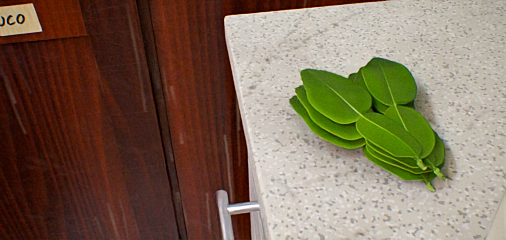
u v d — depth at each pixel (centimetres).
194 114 77.2
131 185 81.2
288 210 35.1
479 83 44.5
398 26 50.9
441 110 42.1
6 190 79.0
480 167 37.7
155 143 76.8
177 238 90.8
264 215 35.7
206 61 71.8
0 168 76.2
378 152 36.7
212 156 82.9
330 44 48.8
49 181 79.2
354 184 36.7
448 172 37.4
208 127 79.1
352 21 51.6
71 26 63.4
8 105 69.8
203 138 80.3
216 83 74.3
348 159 38.4
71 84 69.3
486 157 38.4
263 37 49.8
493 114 41.7
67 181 79.8
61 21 62.8
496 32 50.0
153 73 71.7
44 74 67.8
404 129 37.1
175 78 72.7
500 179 36.9
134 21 64.2
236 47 48.6
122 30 64.7
